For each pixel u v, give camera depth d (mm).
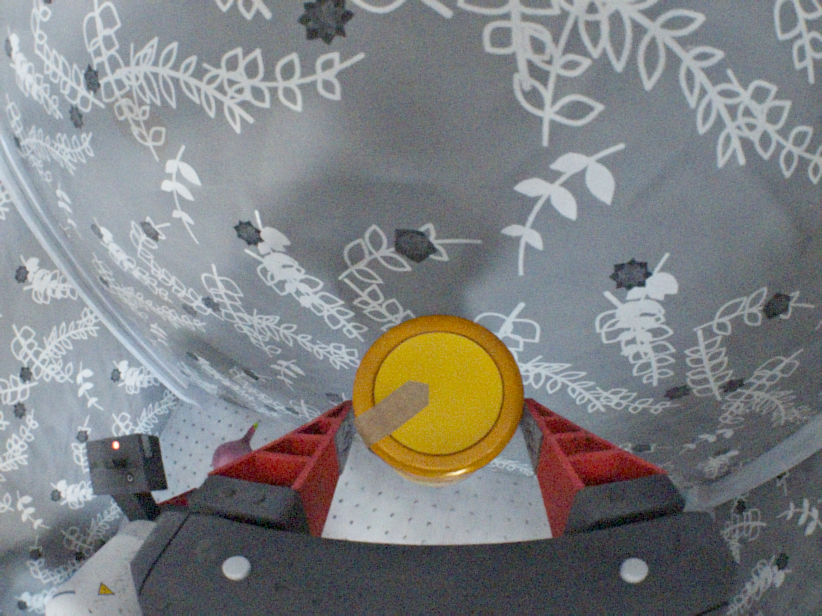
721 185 109
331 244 210
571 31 91
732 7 54
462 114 131
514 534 402
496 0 91
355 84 131
